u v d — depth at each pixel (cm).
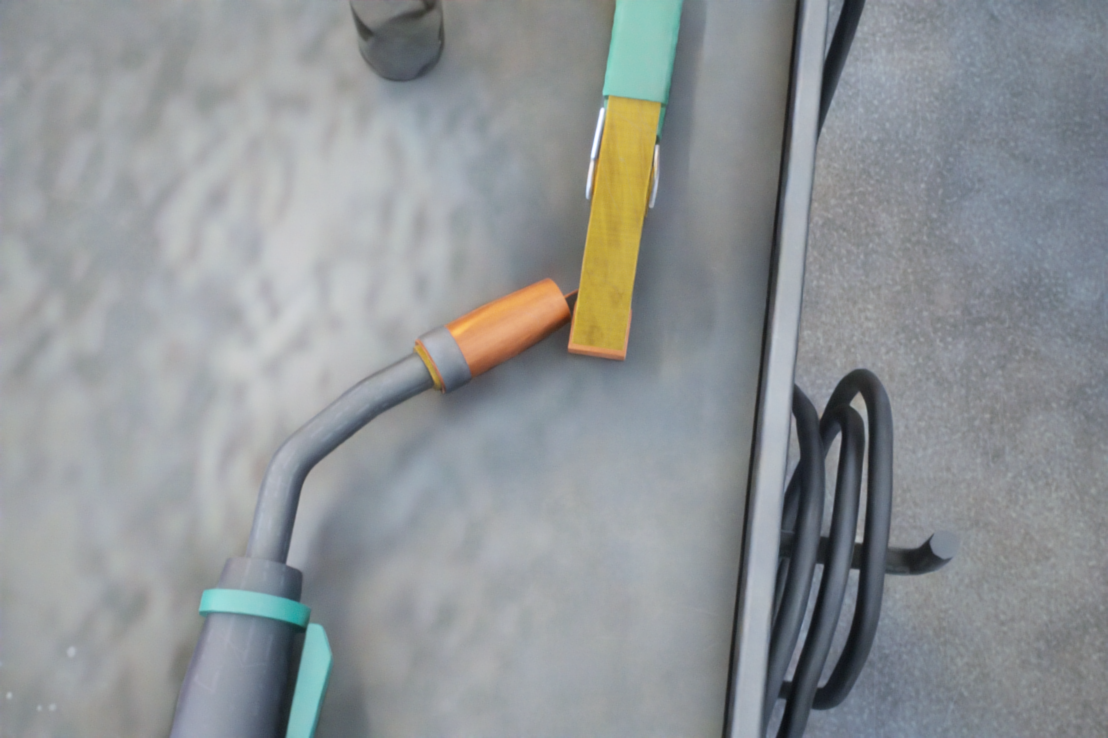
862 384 77.8
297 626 57.3
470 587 60.4
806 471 73.6
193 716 54.8
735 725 57.0
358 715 58.6
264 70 68.1
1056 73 168.8
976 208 162.8
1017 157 165.1
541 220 66.0
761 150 67.4
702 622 60.2
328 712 58.6
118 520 60.9
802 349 156.7
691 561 61.0
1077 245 161.7
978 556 149.8
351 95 67.8
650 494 61.9
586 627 60.0
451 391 61.7
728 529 61.5
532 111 67.8
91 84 67.6
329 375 63.3
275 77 68.0
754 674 57.6
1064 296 159.6
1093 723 144.6
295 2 69.3
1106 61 169.5
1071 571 149.6
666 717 58.9
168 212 65.6
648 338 64.2
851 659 72.6
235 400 62.8
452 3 69.6
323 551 60.7
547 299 61.9
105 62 68.0
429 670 59.2
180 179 66.1
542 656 59.5
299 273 64.8
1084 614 148.1
